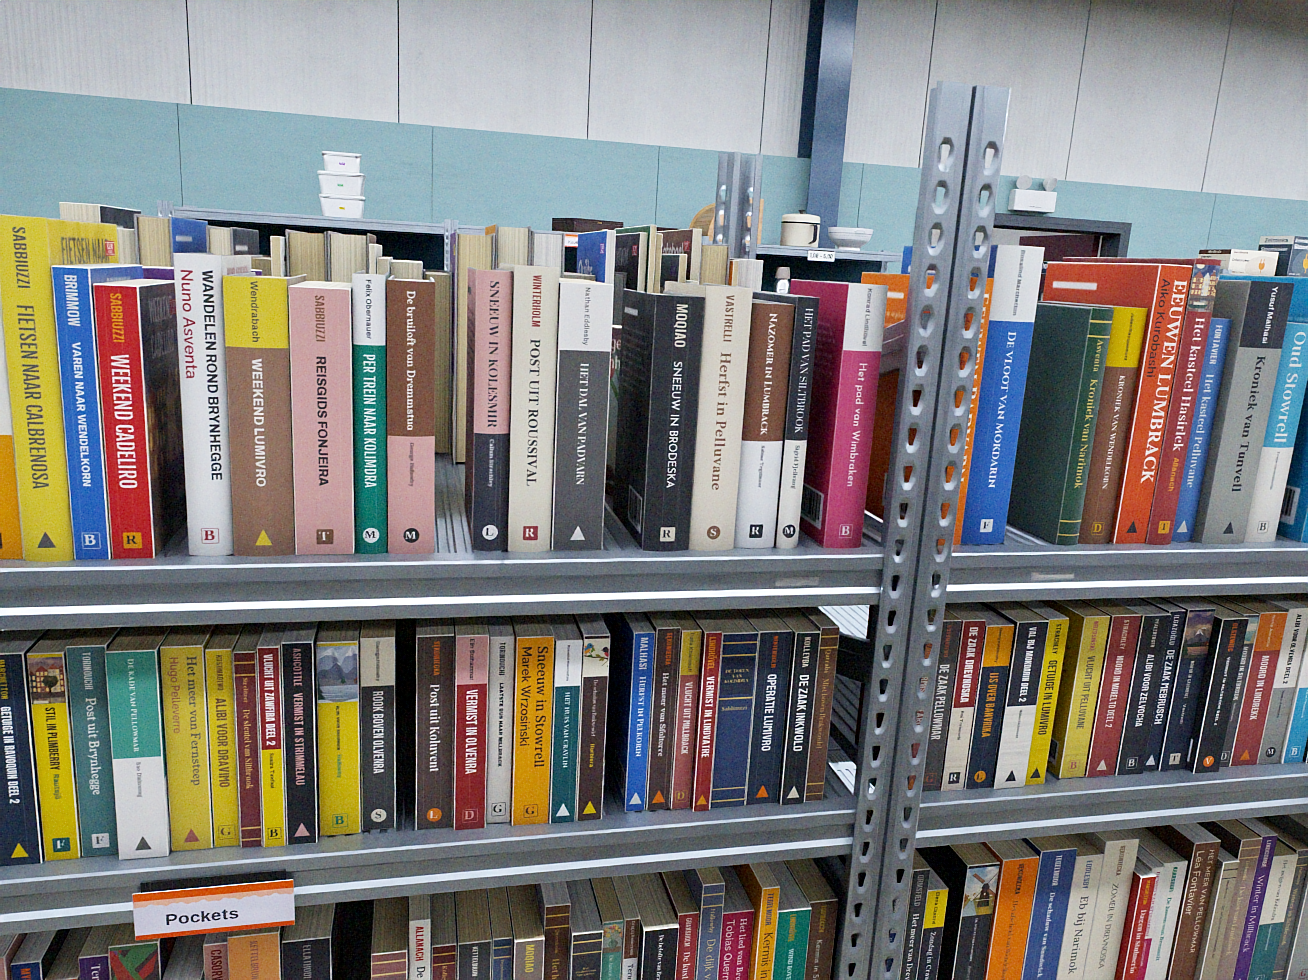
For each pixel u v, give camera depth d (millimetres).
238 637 806
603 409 807
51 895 772
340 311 741
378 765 837
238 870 799
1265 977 1141
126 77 4841
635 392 867
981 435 899
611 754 961
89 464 720
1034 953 1051
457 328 1108
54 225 695
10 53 4710
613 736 952
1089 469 930
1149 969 1100
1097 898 1055
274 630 813
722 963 964
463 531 873
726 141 5583
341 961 974
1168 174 6273
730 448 836
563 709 851
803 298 824
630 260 1165
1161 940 1094
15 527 722
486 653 825
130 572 727
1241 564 969
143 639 778
